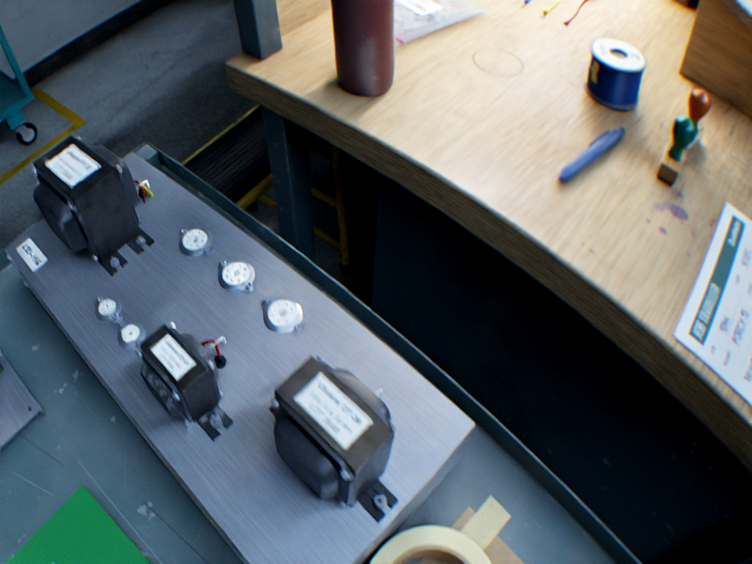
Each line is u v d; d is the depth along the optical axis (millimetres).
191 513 460
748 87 376
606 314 372
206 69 2315
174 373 404
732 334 304
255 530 378
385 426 323
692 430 397
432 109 519
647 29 514
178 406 417
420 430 379
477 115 499
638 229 380
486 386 706
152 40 2607
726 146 389
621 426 495
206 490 404
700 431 387
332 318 448
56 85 2616
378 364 416
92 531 466
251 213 1770
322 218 1680
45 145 2327
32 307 636
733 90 398
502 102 501
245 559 381
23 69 2596
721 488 382
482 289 607
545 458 660
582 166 419
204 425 429
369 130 525
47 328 612
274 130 717
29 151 2342
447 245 620
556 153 447
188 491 443
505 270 552
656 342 334
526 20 572
